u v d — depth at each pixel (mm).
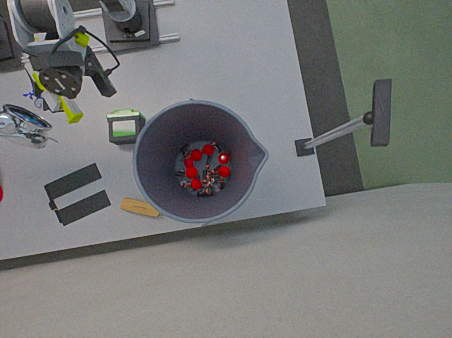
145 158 647
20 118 553
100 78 545
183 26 904
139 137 602
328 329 288
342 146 1616
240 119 605
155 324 362
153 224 861
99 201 863
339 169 1606
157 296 461
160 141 708
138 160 609
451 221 630
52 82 414
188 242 890
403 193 1214
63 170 871
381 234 616
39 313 471
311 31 1662
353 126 540
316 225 830
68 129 880
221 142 840
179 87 891
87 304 477
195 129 782
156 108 886
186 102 607
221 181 821
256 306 367
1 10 1664
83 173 868
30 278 744
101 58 896
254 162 631
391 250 500
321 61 1650
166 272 592
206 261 628
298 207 866
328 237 665
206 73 894
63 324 410
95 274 673
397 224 683
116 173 871
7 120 523
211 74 894
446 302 303
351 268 445
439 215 705
